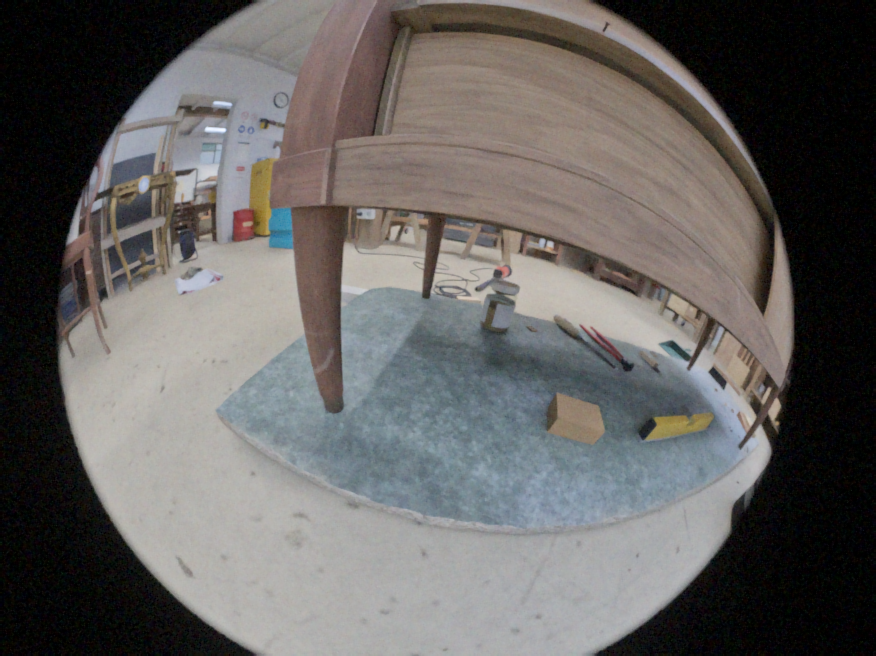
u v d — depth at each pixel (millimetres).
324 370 235
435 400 335
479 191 117
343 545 171
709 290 78
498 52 91
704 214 85
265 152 2001
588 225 106
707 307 84
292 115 107
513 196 113
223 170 1529
